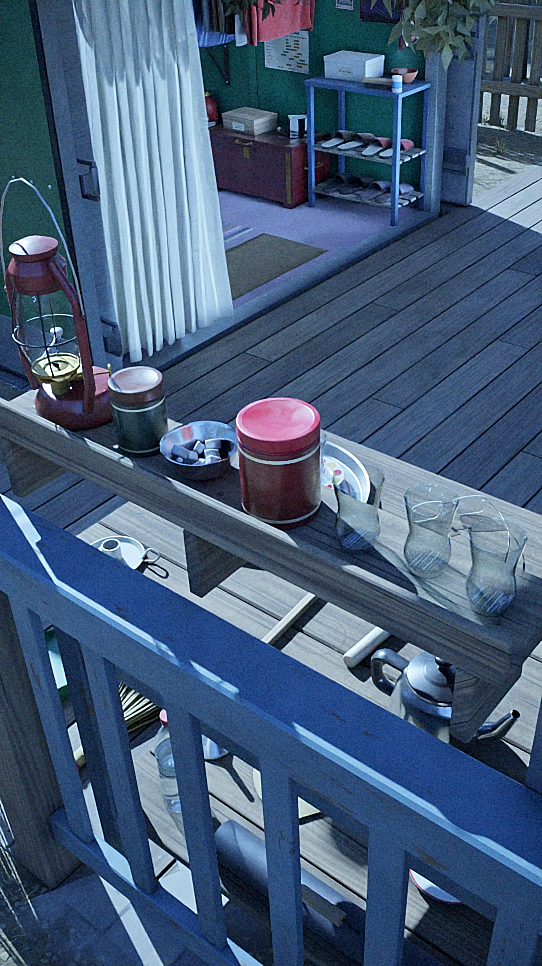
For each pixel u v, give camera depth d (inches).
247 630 53.10
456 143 188.54
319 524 43.20
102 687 53.17
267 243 182.03
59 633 60.37
